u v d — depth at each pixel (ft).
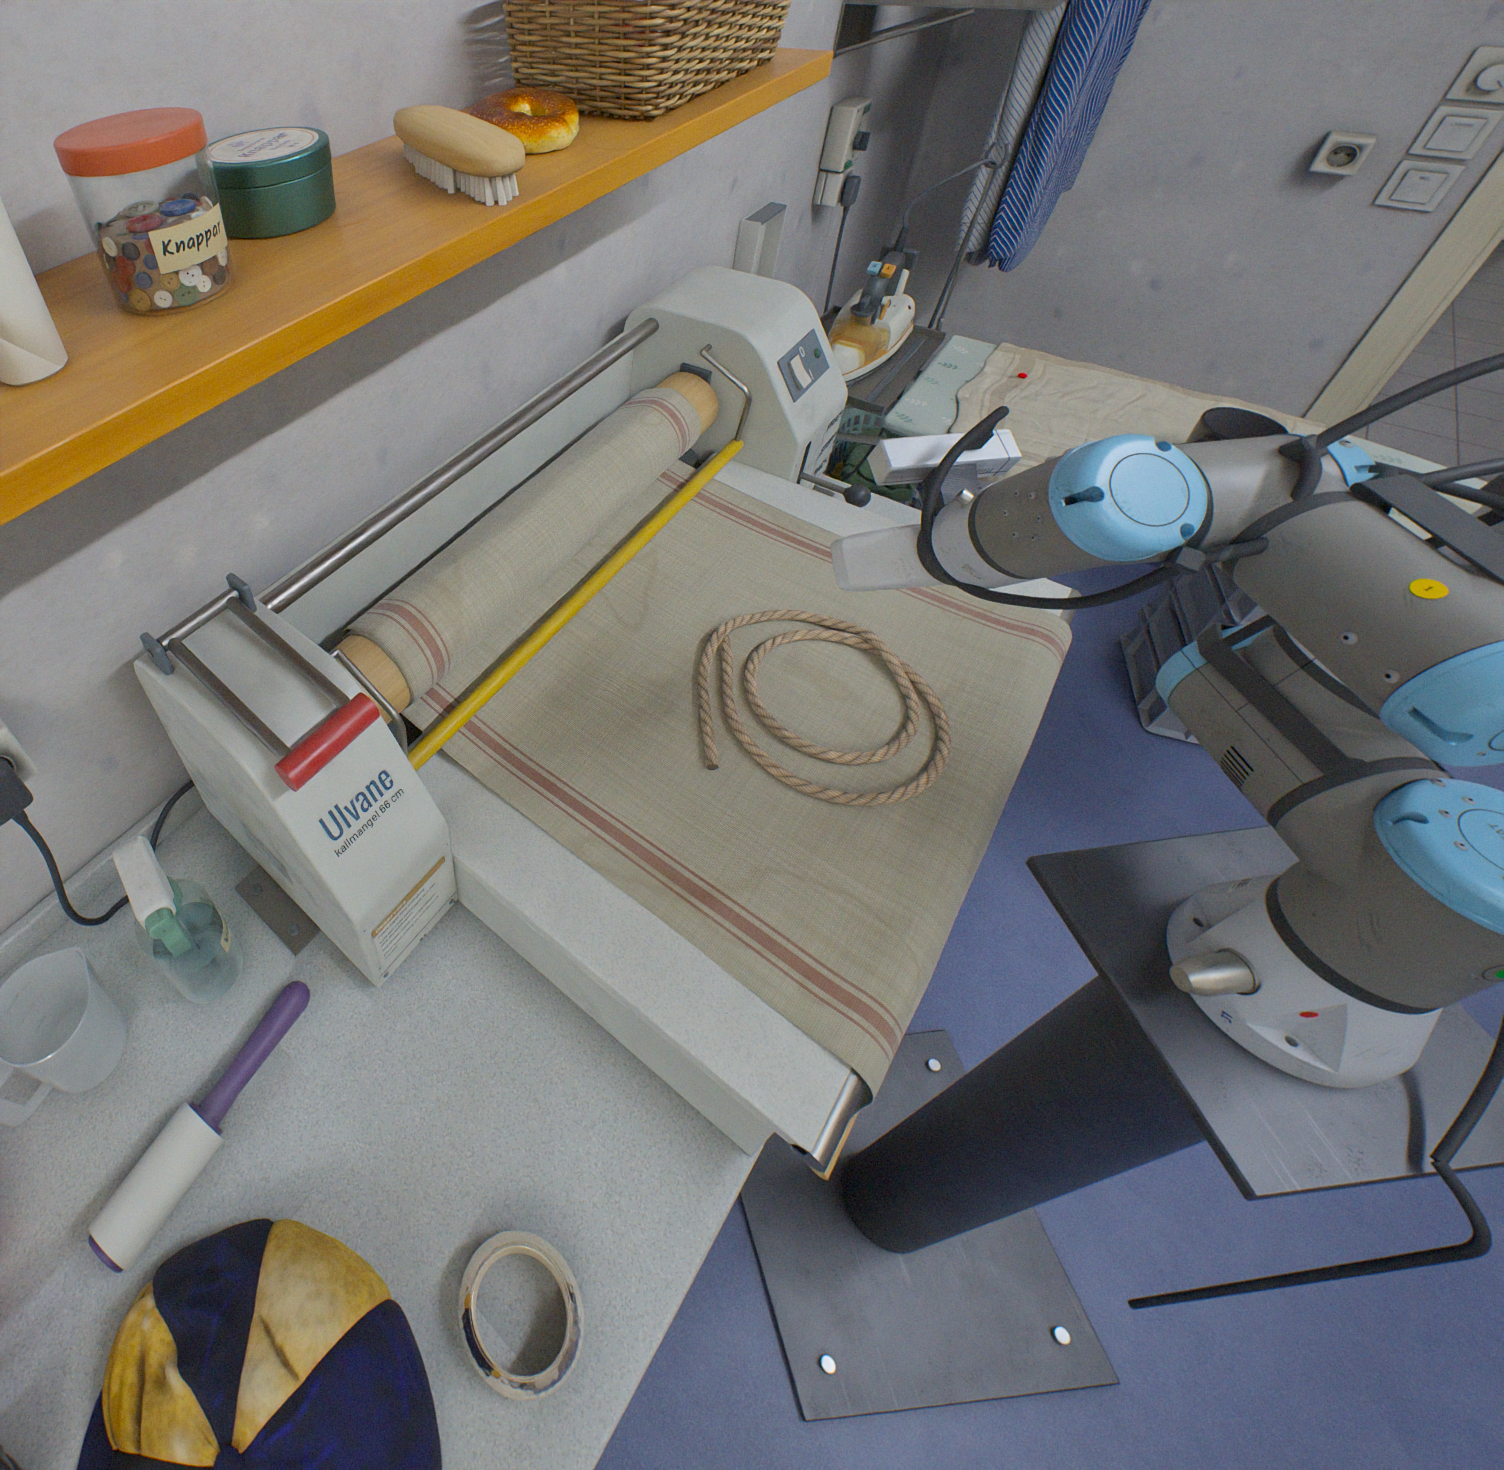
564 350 3.525
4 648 2.074
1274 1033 1.634
